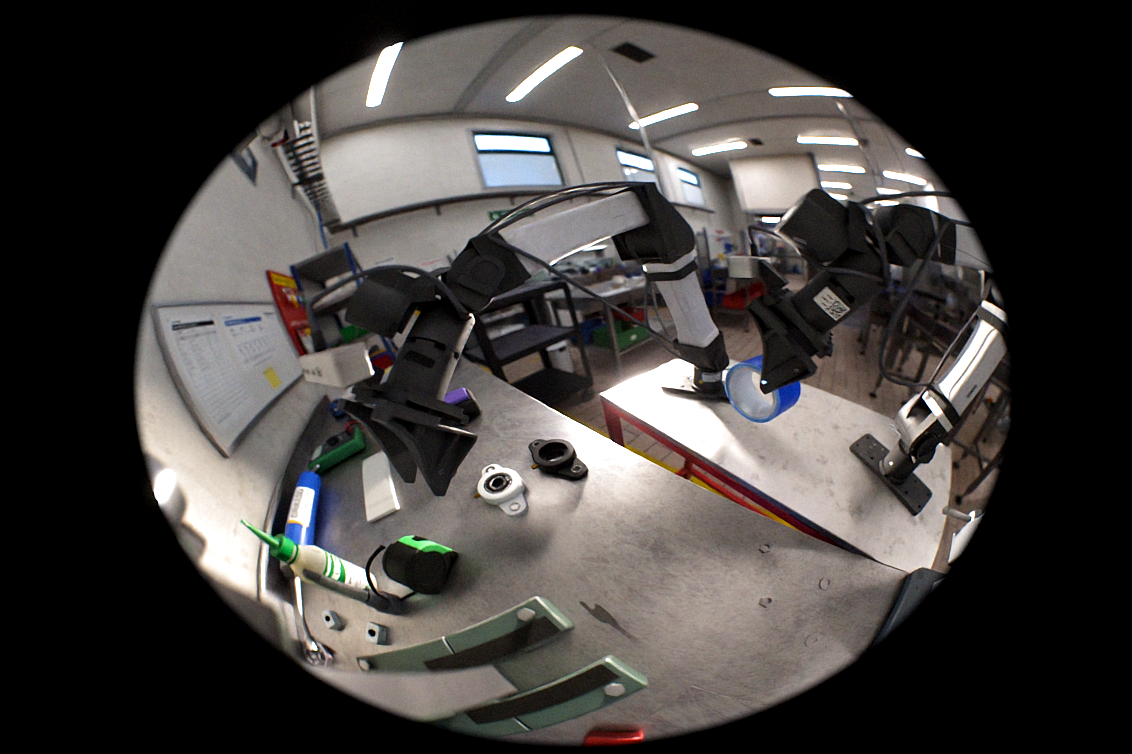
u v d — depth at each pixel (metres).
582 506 0.275
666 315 3.850
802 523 0.212
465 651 0.090
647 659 0.087
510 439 0.422
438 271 0.214
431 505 0.301
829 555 0.118
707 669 0.059
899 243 0.064
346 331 1.116
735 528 0.197
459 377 0.740
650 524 0.233
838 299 0.142
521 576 0.195
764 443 0.347
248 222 0.259
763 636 0.072
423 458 0.178
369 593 0.126
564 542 0.231
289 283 0.685
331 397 0.886
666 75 1.003
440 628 0.125
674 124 2.795
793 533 0.163
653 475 0.297
